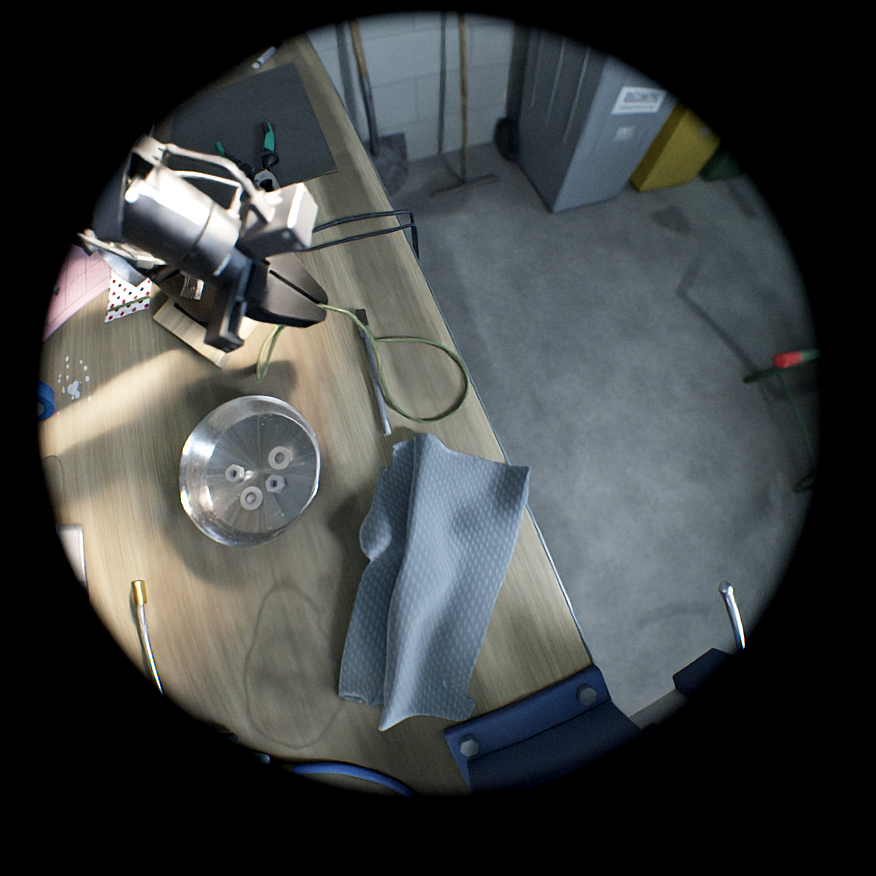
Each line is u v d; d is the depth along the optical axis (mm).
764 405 1313
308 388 392
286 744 286
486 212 1590
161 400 390
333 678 308
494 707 300
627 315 1431
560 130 1257
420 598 292
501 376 1354
